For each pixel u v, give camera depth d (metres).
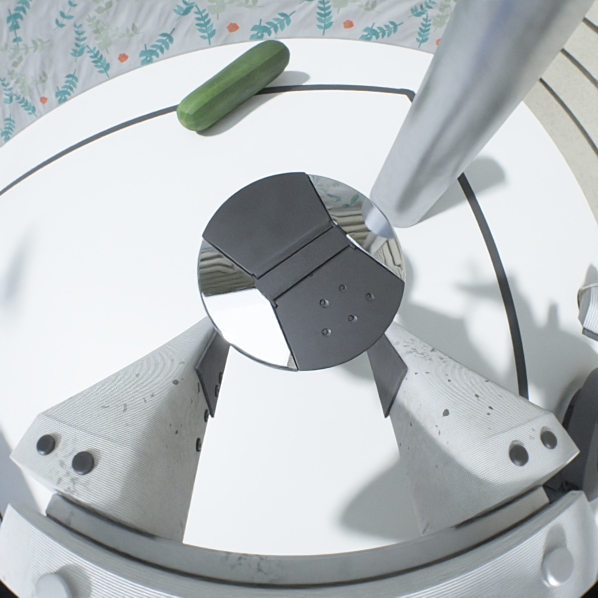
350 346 0.054
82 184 0.193
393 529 0.128
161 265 0.174
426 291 0.178
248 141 0.208
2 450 0.110
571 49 0.152
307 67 0.250
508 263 0.189
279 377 0.159
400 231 0.190
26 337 0.149
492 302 0.179
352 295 0.057
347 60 0.261
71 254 0.173
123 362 0.154
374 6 0.219
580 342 0.172
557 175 0.240
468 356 0.166
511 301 0.179
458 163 0.111
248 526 0.128
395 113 0.231
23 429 0.124
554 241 0.203
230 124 0.214
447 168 0.116
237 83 0.186
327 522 0.131
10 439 0.117
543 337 0.172
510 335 0.172
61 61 0.169
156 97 0.229
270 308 0.055
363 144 0.213
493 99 0.066
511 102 0.064
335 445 0.148
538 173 0.233
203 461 0.140
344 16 0.241
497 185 0.214
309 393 0.157
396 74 0.259
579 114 0.228
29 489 0.104
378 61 0.267
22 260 0.168
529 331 0.173
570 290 0.188
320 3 0.217
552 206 0.219
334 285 0.057
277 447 0.146
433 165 0.118
